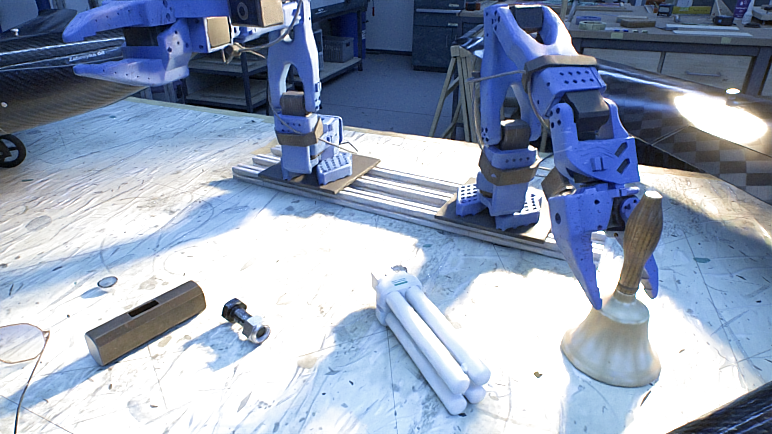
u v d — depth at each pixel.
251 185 0.801
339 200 0.733
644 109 0.743
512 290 0.558
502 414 0.412
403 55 6.047
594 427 0.401
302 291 0.557
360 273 0.587
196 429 0.401
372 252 0.627
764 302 0.540
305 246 0.640
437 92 4.562
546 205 0.676
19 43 0.615
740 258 0.613
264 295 0.551
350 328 0.504
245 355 0.471
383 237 0.658
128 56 0.419
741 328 0.504
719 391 0.434
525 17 0.510
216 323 0.511
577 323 0.493
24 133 1.019
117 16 0.375
